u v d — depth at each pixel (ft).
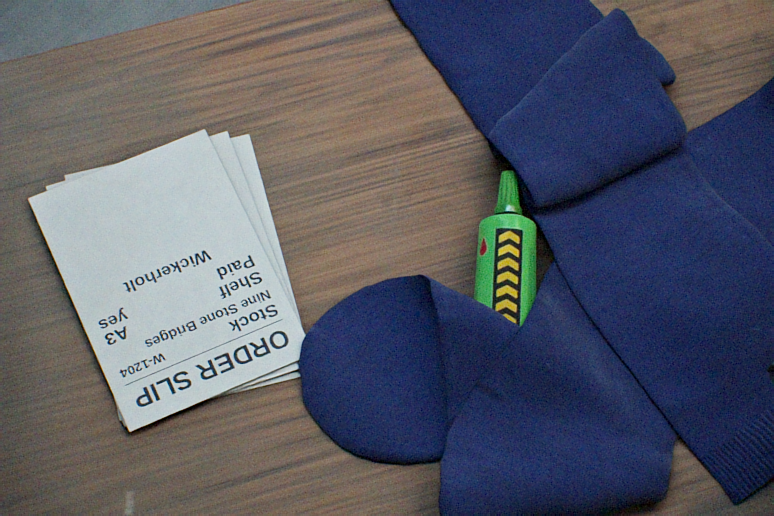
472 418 2.498
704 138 2.736
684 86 2.783
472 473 2.449
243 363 2.562
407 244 2.658
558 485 2.445
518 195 2.644
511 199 2.629
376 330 2.591
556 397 2.509
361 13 2.822
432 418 2.533
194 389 2.543
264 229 2.660
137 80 2.761
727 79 2.791
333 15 2.819
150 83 2.759
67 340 2.580
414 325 2.590
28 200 2.671
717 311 2.571
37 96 2.745
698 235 2.621
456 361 2.514
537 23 2.813
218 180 2.683
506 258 2.566
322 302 2.615
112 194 2.667
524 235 2.584
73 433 2.522
